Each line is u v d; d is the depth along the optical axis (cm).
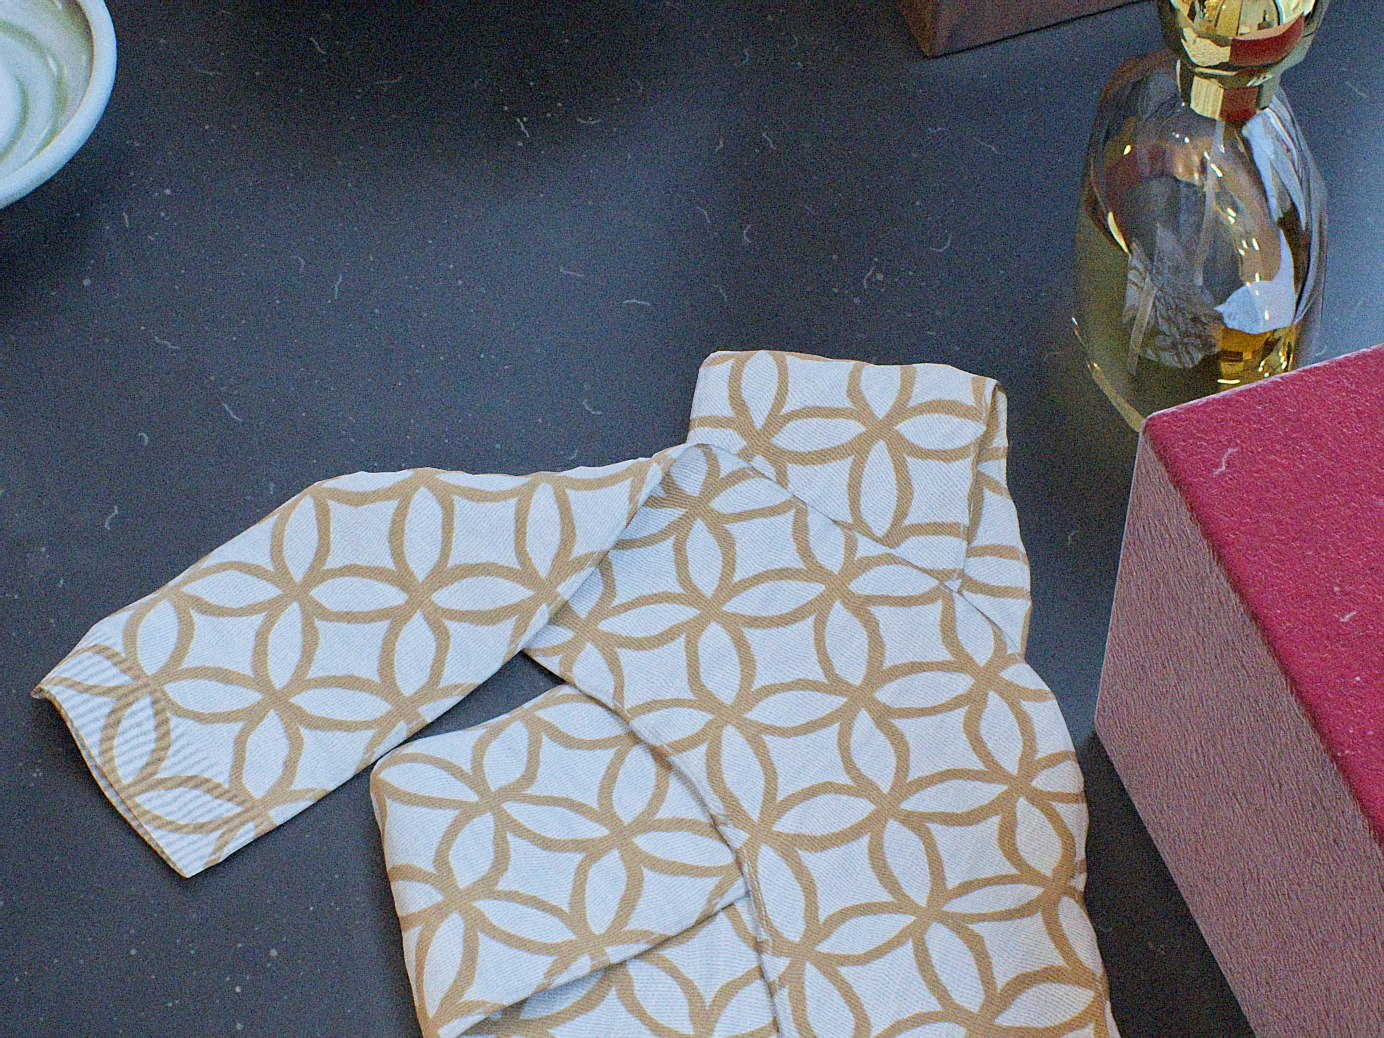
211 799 66.7
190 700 68.1
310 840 66.5
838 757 66.9
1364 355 60.9
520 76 78.9
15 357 73.8
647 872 65.5
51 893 65.8
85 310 74.6
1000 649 68.7
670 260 75.5
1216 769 61.5
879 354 73.9
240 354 73.8
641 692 67.9
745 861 65.6
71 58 77.2
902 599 69.0
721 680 68.0
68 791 67.1
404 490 69.9
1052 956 64.2
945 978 63.7
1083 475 71.9
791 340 74.1
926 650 68.4
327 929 65.3
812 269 75.3
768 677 68.0
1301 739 57.0
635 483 69.5
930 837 66.0
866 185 76.8
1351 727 56.1
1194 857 64.1
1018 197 76.6
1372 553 58.2
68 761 67.6
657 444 72.4
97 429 72.6
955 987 63.7
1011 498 71.5
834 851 65.7
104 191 76.7
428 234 75.9
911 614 68.8
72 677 67.5
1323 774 56.5
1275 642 57.2
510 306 74.7
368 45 79.4
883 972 63.9
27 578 70.2
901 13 79.7
